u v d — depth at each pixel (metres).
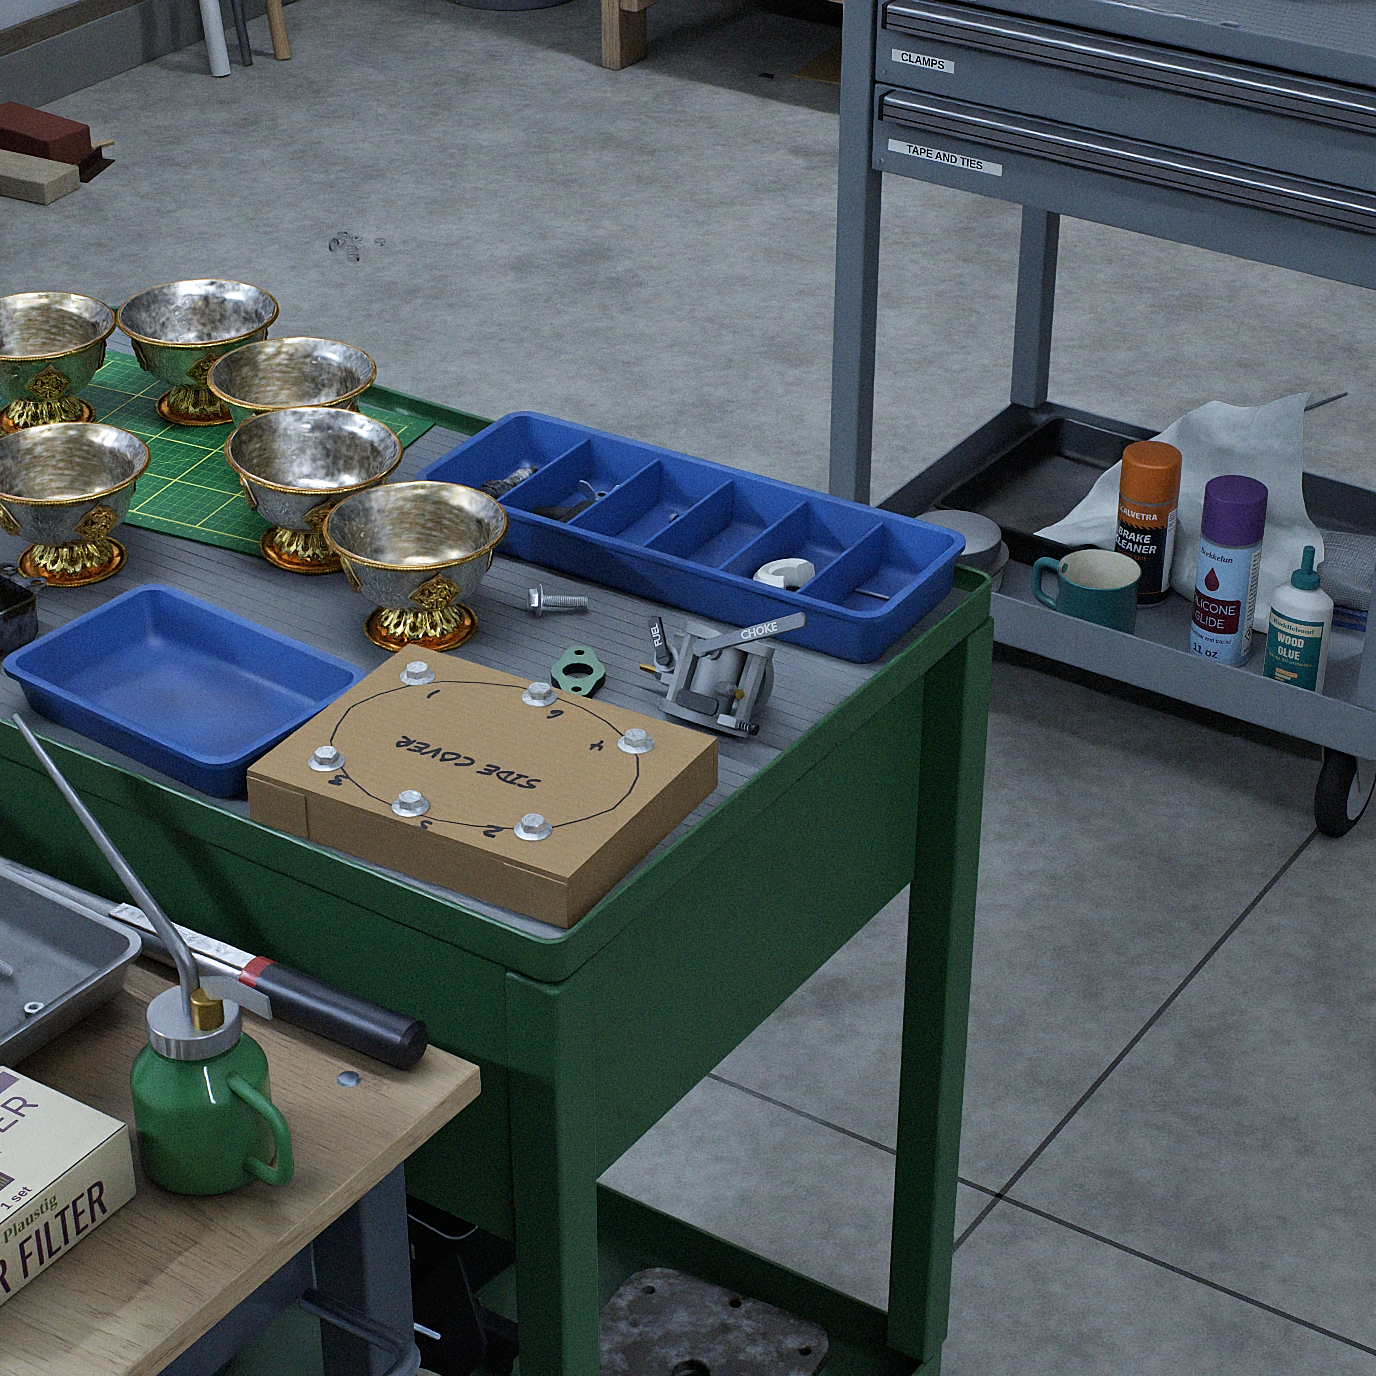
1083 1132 2.745
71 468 1.935
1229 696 3.076
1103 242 4.554
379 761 1.656
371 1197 1.557
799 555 1.928
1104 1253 2.603
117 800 1.700
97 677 1.796
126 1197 1.456
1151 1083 2.806
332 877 1.619
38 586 1.831
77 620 1.791
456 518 1.855
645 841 1.631
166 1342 1.381
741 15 5.475
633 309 4.336
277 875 1.653
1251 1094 2.792
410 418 2.099
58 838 1.756
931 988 2.024
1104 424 3.568
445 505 1.856
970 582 1.892
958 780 1.929
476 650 1.827
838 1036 2.868
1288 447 3.271
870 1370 2.263
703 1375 2.241
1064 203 2.931
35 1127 1.438
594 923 1.569
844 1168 2.701
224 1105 1.436
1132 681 3.138
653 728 1.687
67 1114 1.446
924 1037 2.048
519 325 4.287
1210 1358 2.492
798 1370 2.226
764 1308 2.283
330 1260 1.589
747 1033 1.838
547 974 1.556
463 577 1.797
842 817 1.863
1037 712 3.378
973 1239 2.619
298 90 5.130
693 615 1.865
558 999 1.561
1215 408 3.365
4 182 4.698
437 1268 2.286
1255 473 3.290
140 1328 1.384
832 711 1.741
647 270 4.458
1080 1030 2.876
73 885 1.660
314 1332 2.298
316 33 5.388
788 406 4.059
